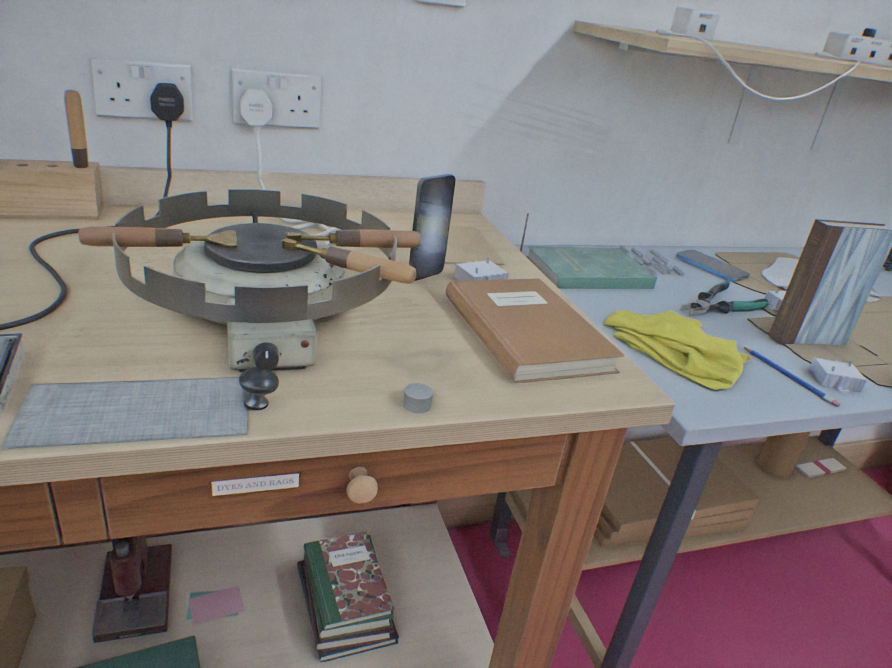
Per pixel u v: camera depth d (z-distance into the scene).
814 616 1.620
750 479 1.756
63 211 0.989
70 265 0.861
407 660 1.164
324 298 0.787
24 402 0.599
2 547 0.614
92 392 0.625
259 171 1.083
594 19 1.202
